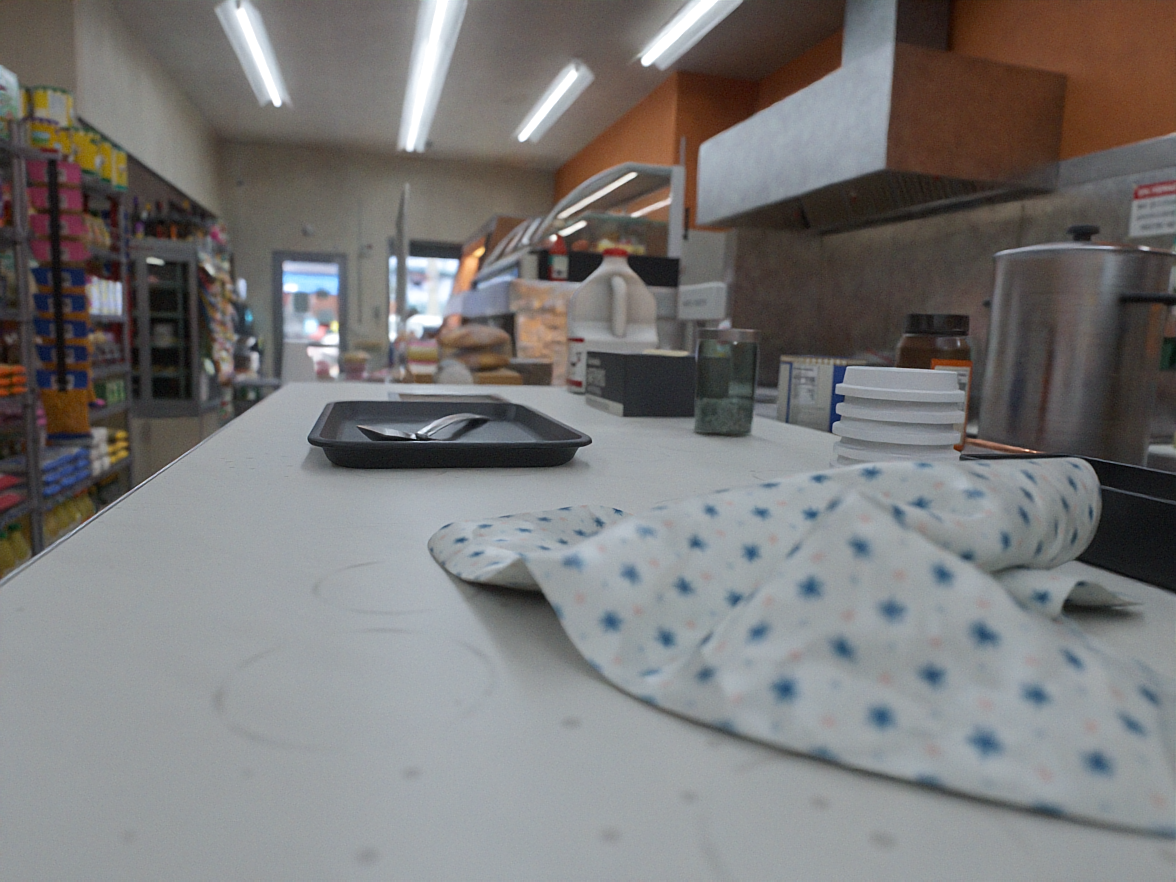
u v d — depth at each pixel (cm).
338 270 1017.8
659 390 99.1
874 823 16.5
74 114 476.1
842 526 22.2
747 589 26.4
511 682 22.6
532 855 15.1
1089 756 17.4
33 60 465.8
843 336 542.8
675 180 269.3
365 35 588.3
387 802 16.6
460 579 31.8
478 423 83.3
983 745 17.9
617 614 24.3
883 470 29.2
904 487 28.4
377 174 1005.8
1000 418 110.2
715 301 228.7
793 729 19.0
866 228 516.7
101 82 519.3
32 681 21.2
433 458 56.3
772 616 21.3
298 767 17.7
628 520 27.3
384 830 15.6
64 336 278.5
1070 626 28.2
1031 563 29.0
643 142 720.7
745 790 17.6
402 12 542.8
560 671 23.5
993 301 113.0
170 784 16.8
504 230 376.8
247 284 981.9
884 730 18.6
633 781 17.8
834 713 19.0
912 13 424.7
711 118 654.5
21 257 269.6
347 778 17.4
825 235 563.7
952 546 24.7
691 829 16.1
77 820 15.4
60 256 274.5
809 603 21.1
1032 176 366.9
